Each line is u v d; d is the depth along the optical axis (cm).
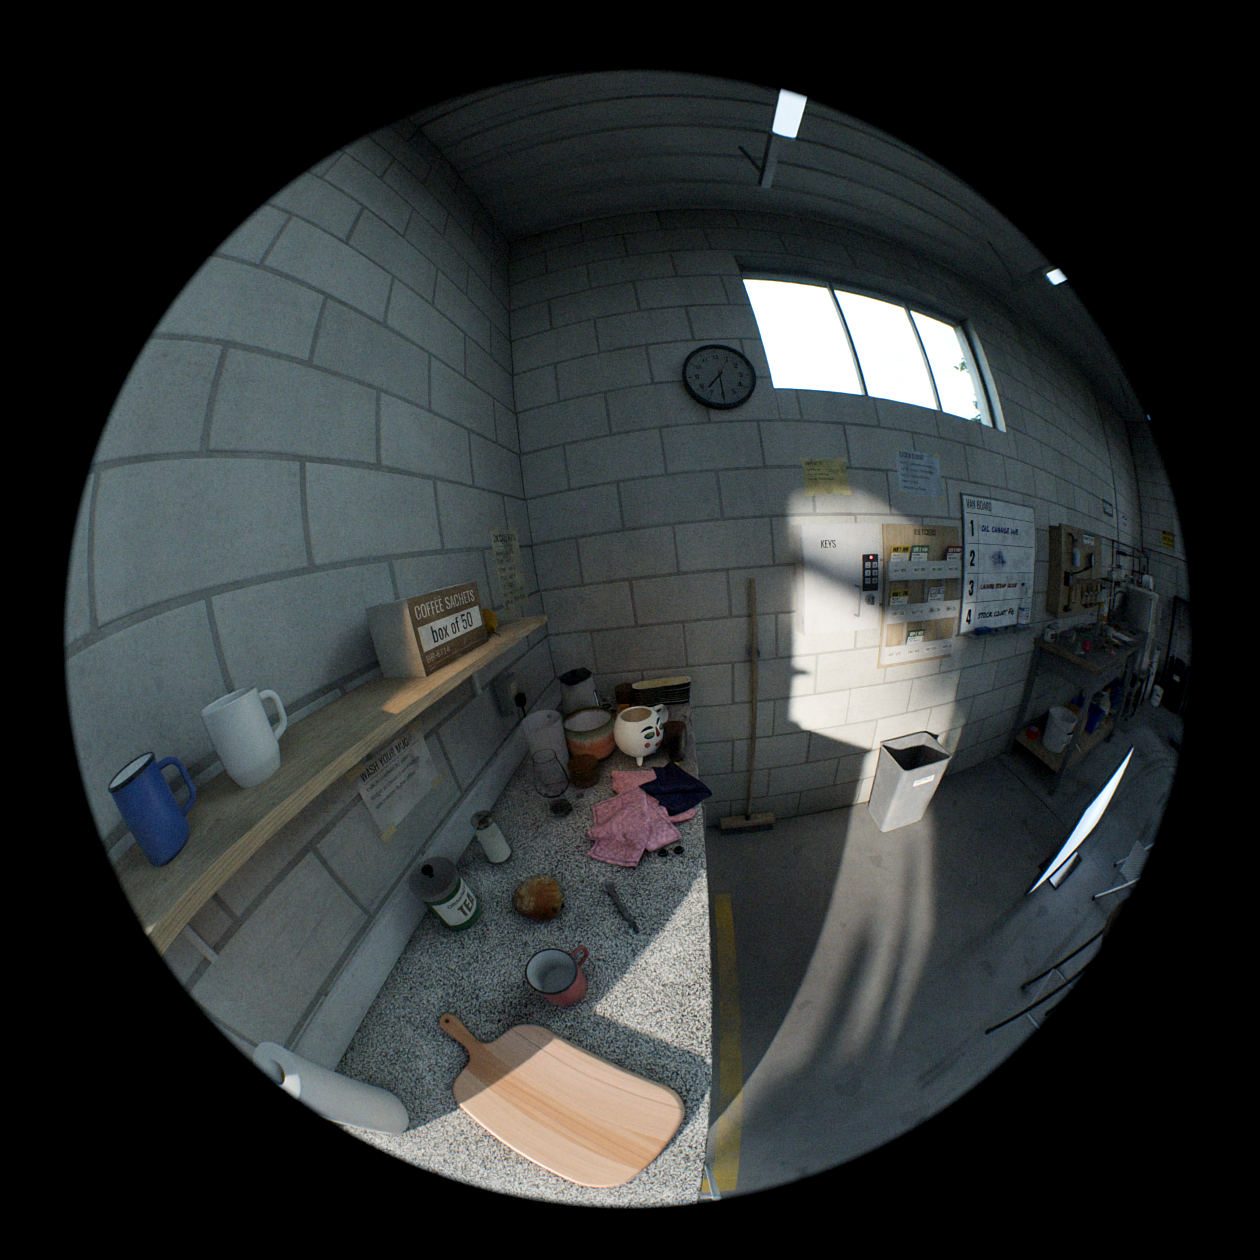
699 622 134.5
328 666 41.2
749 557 124.5
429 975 32.4
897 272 63.0
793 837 144.4
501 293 91.5
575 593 137.3
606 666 144.8
